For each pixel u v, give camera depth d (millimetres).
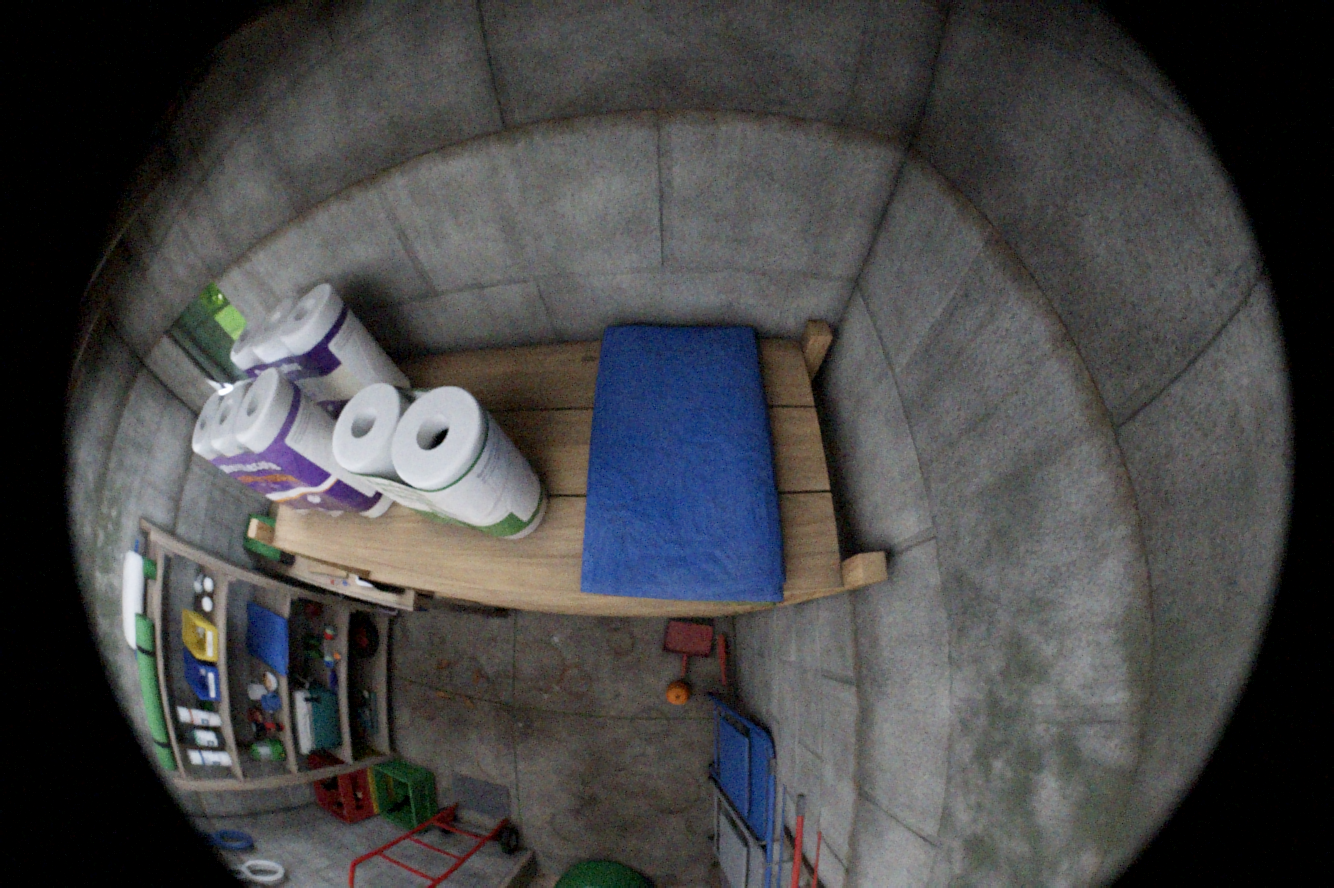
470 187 378
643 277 553
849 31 202
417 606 1123
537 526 522
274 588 932
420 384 637
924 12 146
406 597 1092
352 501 450
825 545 509
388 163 308
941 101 228
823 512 531
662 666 1803
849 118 307
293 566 1090
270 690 743
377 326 579
